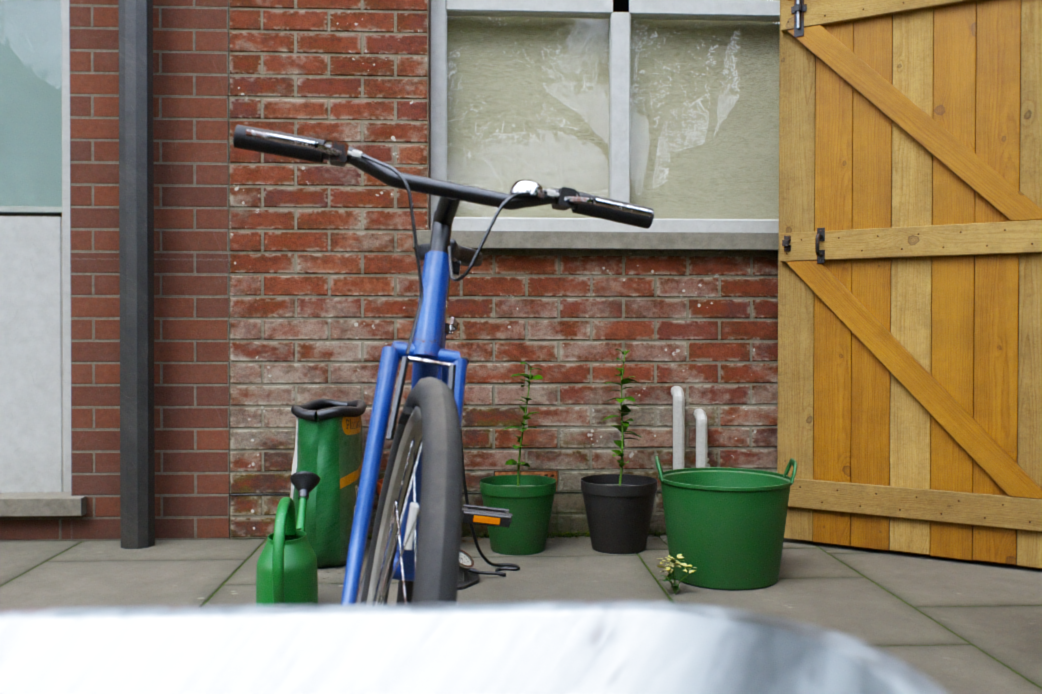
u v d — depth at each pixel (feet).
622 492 10.036
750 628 1.435
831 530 10.446
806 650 1.364
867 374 10.232
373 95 10.907
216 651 1.448
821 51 10.385
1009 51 9.492
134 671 1.433
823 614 8.035
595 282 11.063
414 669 1.453
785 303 10.685
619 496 10.039
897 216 10.057
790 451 10.672
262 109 10.853
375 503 10.967
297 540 7.777
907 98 9.932
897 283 10.064
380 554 4.603
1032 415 9.419
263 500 10.911
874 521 10.210
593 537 10.315
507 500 10.014
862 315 10.189
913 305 9.983
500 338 11.014
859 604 8.329
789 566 9.666
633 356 11.098
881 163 10.135
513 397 11.033
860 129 10.244
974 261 9.693
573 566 9.646
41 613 1.480
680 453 10.924
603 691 1.454
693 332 11.134
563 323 11.049
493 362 11.026
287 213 10.875
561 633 1.482
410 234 10.947
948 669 6.740
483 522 6.090
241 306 10.864
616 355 11.089
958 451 9.772
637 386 11.103
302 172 10.876
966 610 8.161
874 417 10.199
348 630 1.468
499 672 1.457
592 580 9.110
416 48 10.927
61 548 10.397
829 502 10.383
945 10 9.794
